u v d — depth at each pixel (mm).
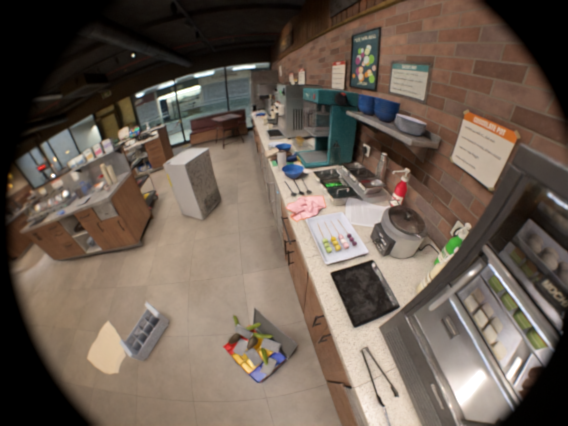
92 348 809
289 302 1539
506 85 256
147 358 951
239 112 5061
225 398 852
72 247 1420
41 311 805
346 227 948
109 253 1783
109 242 1658
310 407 837
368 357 475
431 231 883
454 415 162
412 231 704
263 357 986
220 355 1129
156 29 1152
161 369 916
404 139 680
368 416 311
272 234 2159
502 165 375
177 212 2481
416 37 506
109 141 1313
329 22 1094
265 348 1072
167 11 934
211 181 2342
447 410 181
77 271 1430
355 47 991
